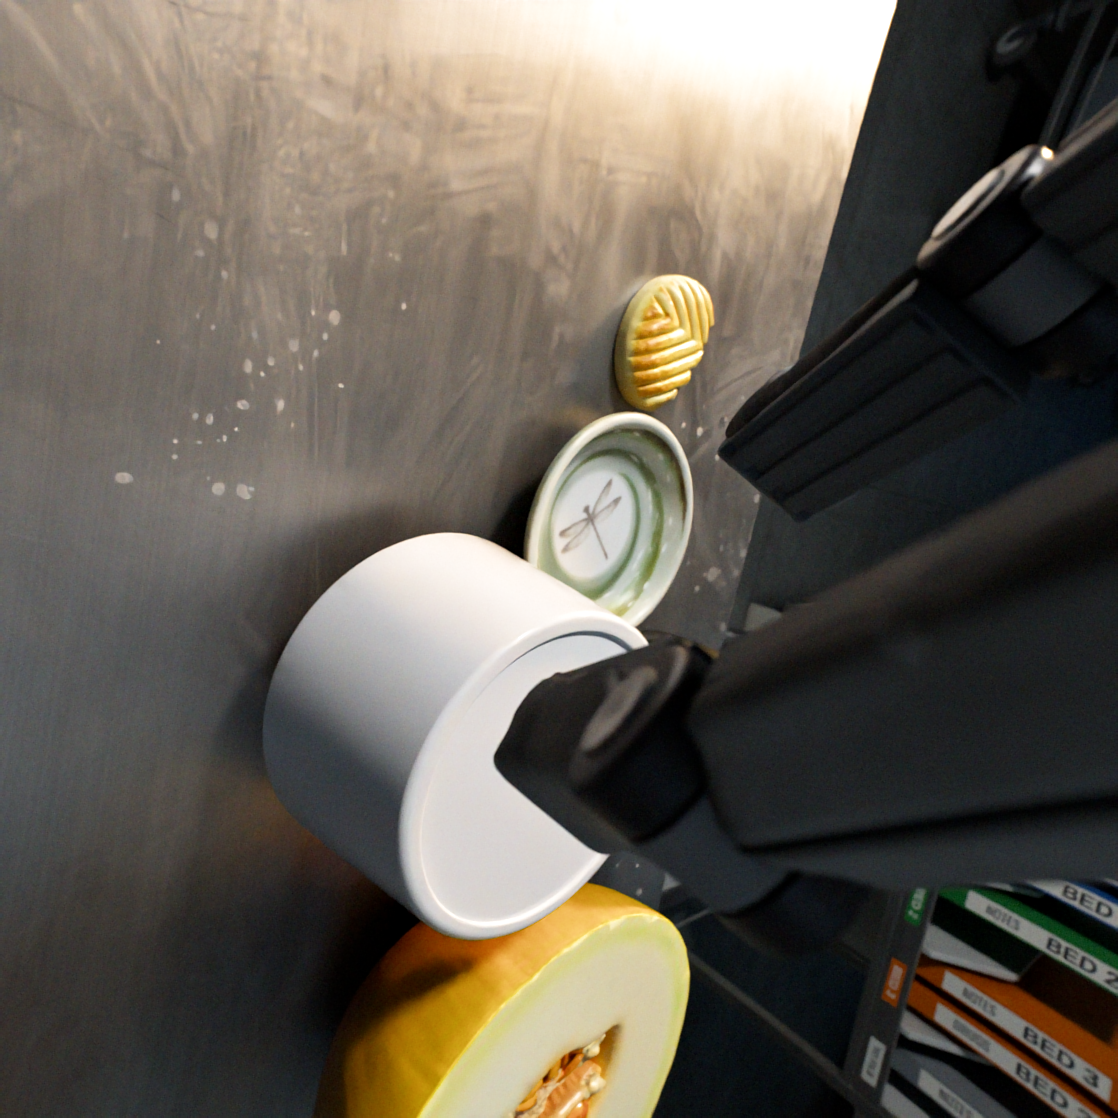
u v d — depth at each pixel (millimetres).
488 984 243
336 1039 267
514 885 222
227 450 222
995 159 2428
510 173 263
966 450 2911
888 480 2524
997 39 2196
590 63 274
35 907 220
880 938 1360
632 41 284
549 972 248
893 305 74
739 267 359
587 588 330
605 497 324
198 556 224
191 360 210
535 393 294
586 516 319
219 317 212
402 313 248
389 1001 254
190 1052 266
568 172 279
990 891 1305
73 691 211
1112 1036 1279
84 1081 245
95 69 183
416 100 234
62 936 227
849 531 2430
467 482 283
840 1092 1400
